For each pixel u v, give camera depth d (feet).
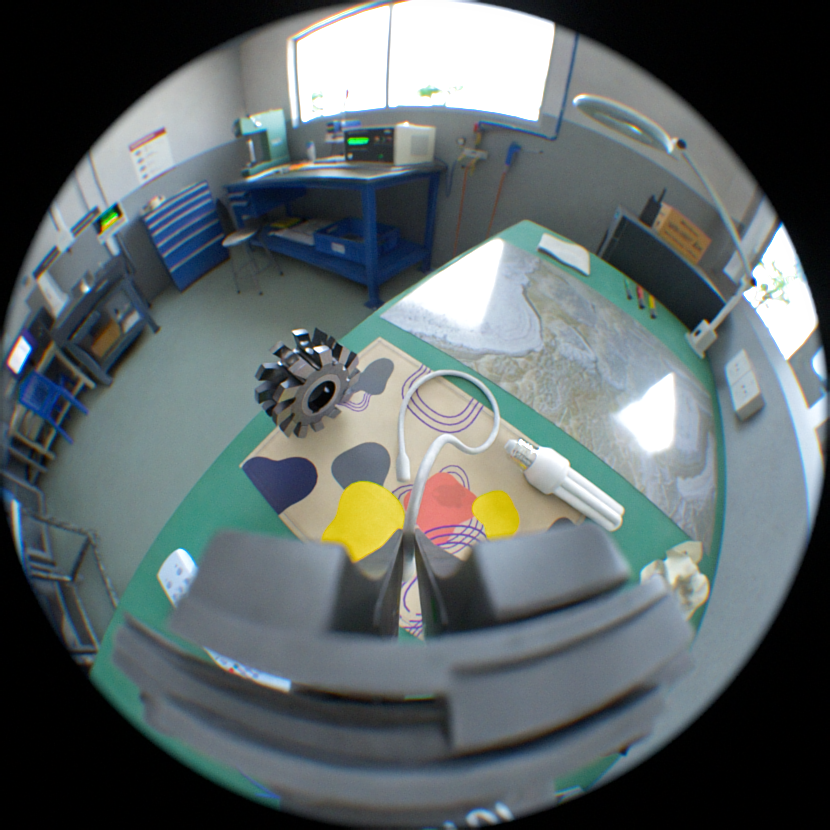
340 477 0.790
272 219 8.050
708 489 0.762
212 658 0.428
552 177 2.720
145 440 3.489
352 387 0.947
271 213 7.753
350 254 4.868
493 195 3.687
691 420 0.974
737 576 0.361
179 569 0.516
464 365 1.022
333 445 0.839
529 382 0.999
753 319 0.735
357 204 5.619
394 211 5.270
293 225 6.342
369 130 2.482
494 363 1.033
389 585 0.195
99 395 3.888
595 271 1.638
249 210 4.835
